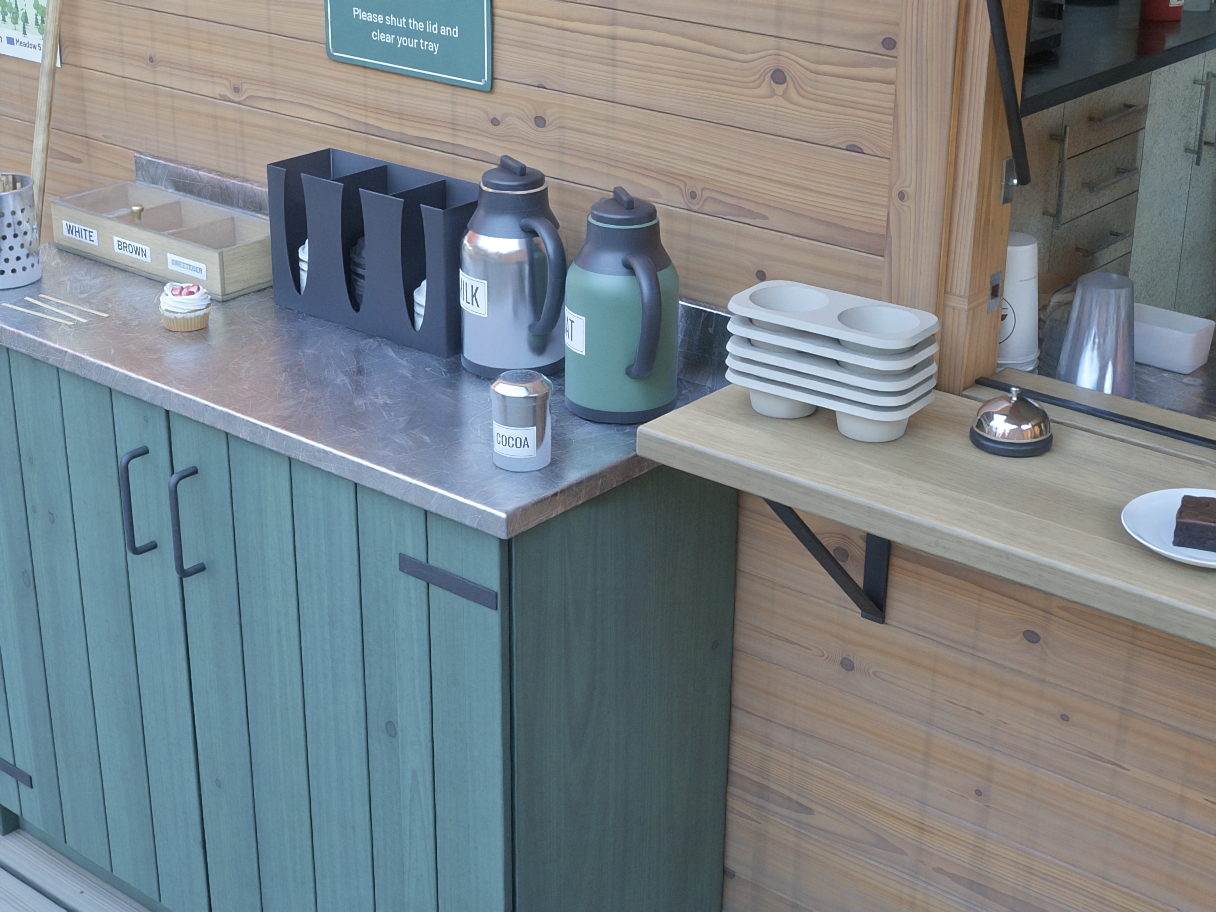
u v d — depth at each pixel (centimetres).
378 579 224.9
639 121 236.4
